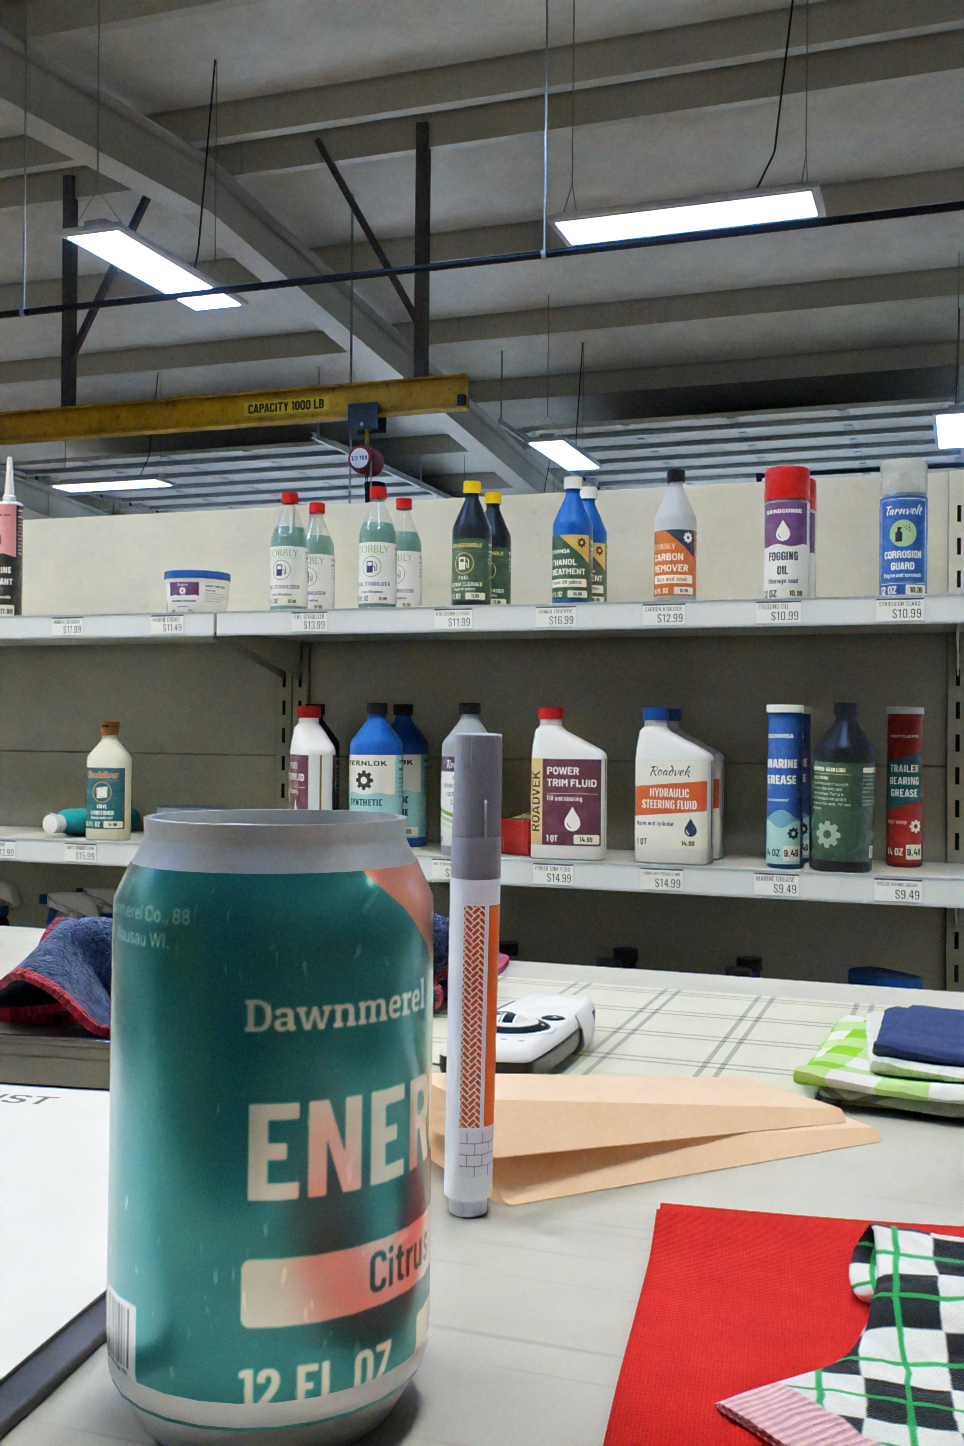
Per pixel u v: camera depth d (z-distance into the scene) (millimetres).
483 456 13374
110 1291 270
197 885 257
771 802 1961
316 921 255
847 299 10191
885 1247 327
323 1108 255
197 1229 253
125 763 2331
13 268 10456
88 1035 622
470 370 12279
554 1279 349
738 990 748
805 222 4045
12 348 12205
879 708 2116
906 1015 596
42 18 6616
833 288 10227
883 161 8357
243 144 8516
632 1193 415
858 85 7289
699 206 5804
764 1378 289
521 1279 349
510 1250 369
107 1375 296
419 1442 269
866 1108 513
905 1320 302
